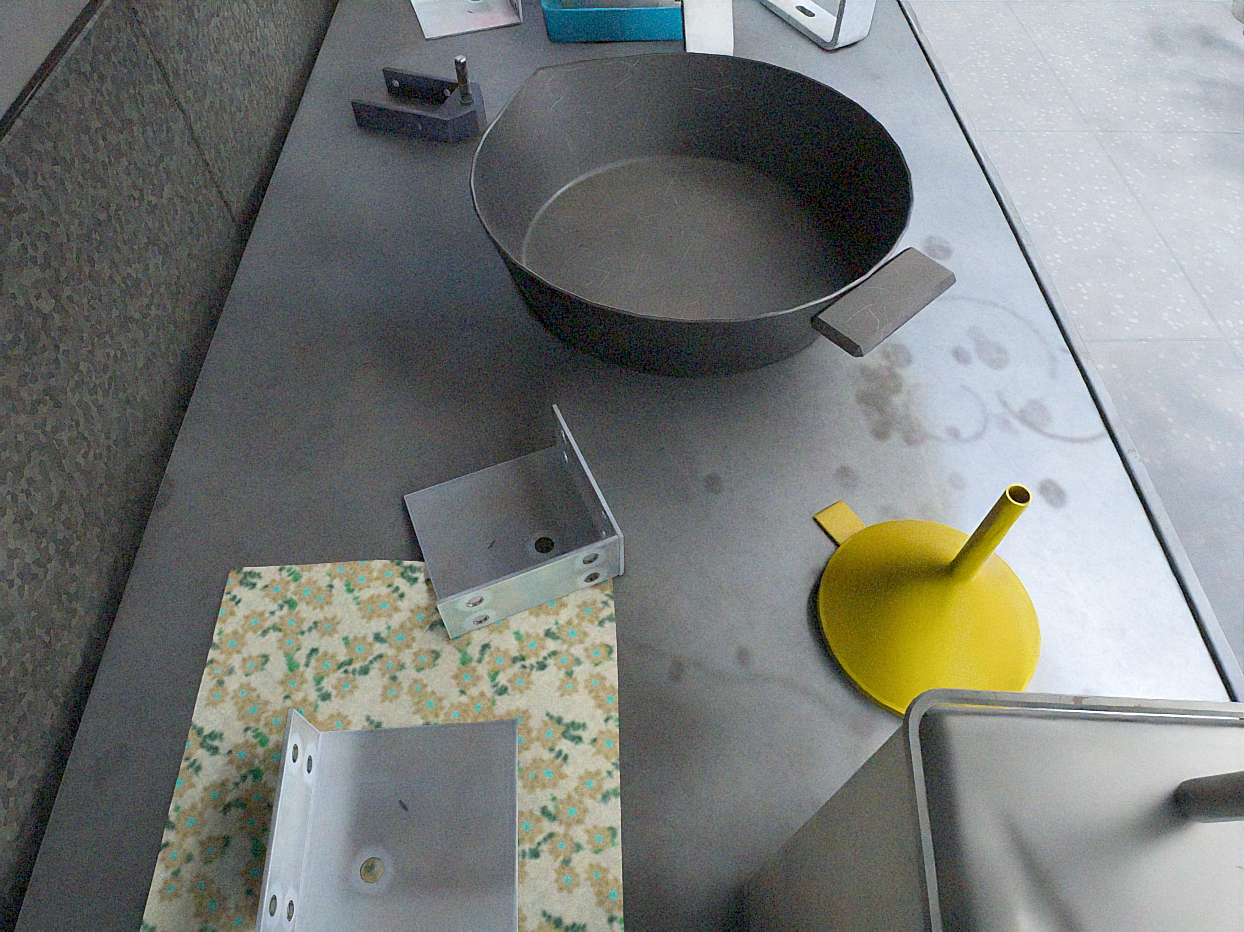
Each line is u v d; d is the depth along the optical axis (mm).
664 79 627
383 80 742
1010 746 149
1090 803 143
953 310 569
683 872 361
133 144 496
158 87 526
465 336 552
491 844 361
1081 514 471
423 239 610
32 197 404
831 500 476
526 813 372
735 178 649
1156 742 149
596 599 435
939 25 1250
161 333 526
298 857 351
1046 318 565
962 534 452
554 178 630
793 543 459
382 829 365
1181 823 141
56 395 421
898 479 485
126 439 484
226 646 418
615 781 380
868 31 767
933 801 146
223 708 399
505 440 501
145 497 503
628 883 358
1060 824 141
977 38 1228
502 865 356
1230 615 670
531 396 521
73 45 438
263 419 510
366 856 358
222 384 527
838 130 595
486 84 737
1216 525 722
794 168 634
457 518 462
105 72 467
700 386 527
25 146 399
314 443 499
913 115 712
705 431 505
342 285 581
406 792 374
